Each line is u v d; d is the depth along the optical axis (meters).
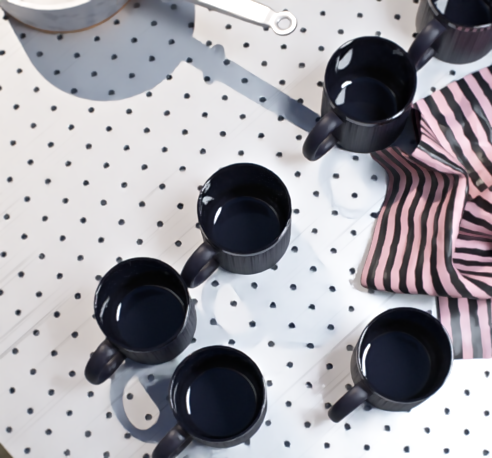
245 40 1.221
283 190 1.103
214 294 1.175
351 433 1.152
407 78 1.149
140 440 1.150
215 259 1.160
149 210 1.190
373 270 1.153
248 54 1.219
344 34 1.223
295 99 1.211
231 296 1.175
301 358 1.165
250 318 1.171
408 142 1.203
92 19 1.193
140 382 1.160
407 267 1.129
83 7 1.151
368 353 1.159
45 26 1.195
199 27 1.224
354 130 1.134
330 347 1.167
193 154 1.200
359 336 1.169
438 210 1.117
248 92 1.212
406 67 1.136
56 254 1.182
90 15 1.180
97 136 1.203
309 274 1.179
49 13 1.151
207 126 1.205
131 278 1.147
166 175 1.196
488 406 1.157
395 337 1.162
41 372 1.161
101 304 1.101
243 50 1.220
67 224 1.187
